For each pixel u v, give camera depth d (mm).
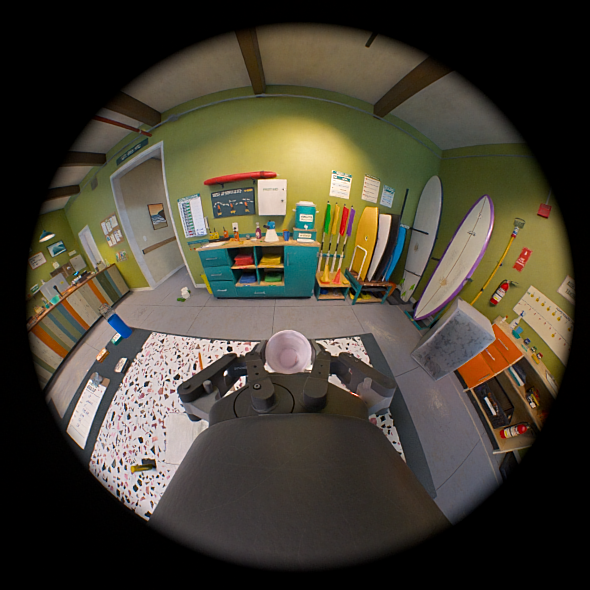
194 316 1506
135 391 188
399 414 250
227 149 860
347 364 90
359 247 1662
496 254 510
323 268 2140
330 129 805
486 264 671
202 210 1296
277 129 788
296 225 1444
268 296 1925
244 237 1658
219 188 1173
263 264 1612
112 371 181
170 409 205
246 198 1320
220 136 718
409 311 1854
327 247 1903
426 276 1765
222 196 1239
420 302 1575
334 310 1825
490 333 388
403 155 912
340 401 51
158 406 194
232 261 1549
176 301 1714
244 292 1755
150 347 345
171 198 1051
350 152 1004
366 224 1401
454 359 680
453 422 442
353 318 1707
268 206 1333
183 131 500
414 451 143
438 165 849
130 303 1472
